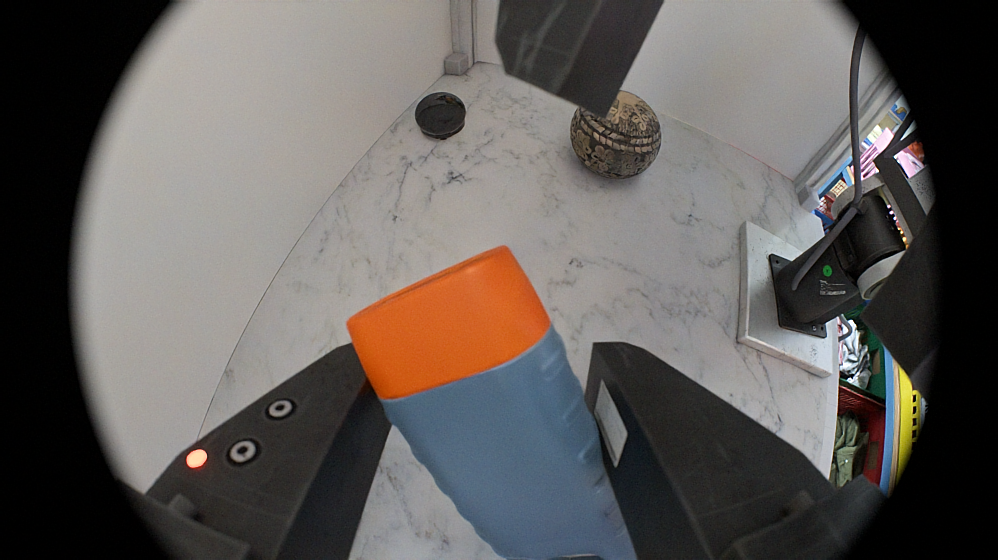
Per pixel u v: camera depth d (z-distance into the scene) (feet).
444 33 1.263
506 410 0.225
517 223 1.050
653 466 0.171
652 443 0.179
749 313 0.882
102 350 0.345
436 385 0.223
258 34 0.500
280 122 0.723
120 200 0.342
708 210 1.126
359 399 0.225
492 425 0.230
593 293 0.955
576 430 0.241
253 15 0.452
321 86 0.802
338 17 0.701
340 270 0.957
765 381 0.839
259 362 0.813
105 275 0.341
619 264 1.000
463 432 0.233
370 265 0.968
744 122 1.195
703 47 1.001
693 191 1.163
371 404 0.250
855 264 0.587
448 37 1.311
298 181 0.898
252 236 0.787
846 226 0.610
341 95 0.905
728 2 0.772
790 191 1.242
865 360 2.590
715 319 0.930
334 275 0.949
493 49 1.427
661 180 1.174
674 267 1.005
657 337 0.901
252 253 0.808
